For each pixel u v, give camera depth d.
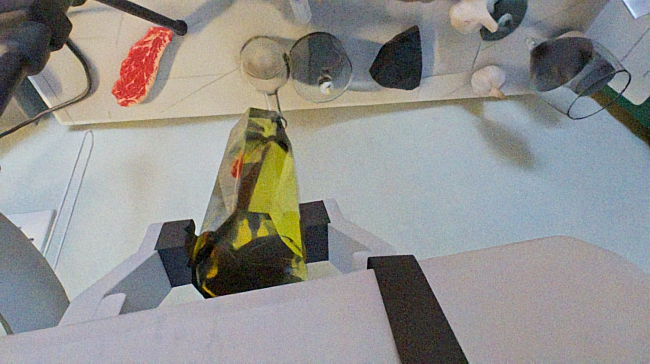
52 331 0.069
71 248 0.380
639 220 0.496
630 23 0.610
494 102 0.662
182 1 0.389
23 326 0.164
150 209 0.424
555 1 0.507
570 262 0.081
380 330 0.066
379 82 0.508
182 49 0.433
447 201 0.482
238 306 0.072
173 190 0.446
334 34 0.464
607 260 0.081
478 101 0.659
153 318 0.071
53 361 0.062
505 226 0.464
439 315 0.066
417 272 0.078
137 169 0.463
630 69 0.621
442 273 0.079
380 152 0.535
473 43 0.532
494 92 0.556
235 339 0.065
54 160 0.459
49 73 0.418
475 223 0.462
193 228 0.118
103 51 0.412
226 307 0.072
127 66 0.422
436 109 0.627
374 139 0.554
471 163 0.540
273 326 0.068
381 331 0.066
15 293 0.161
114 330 0.068
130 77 0.434
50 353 0.064
